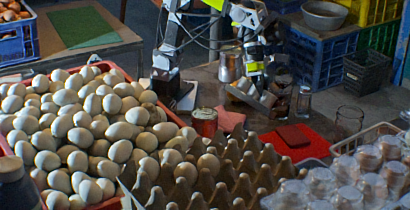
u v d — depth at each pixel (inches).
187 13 61.12
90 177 46.70
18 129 49.59
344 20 151.69
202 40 175.82
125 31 100.67
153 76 66.98
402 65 149.41
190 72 76.25
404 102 144.63
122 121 51.78
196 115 57.93
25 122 49.28
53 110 52.91
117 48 95.28
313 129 64.33
